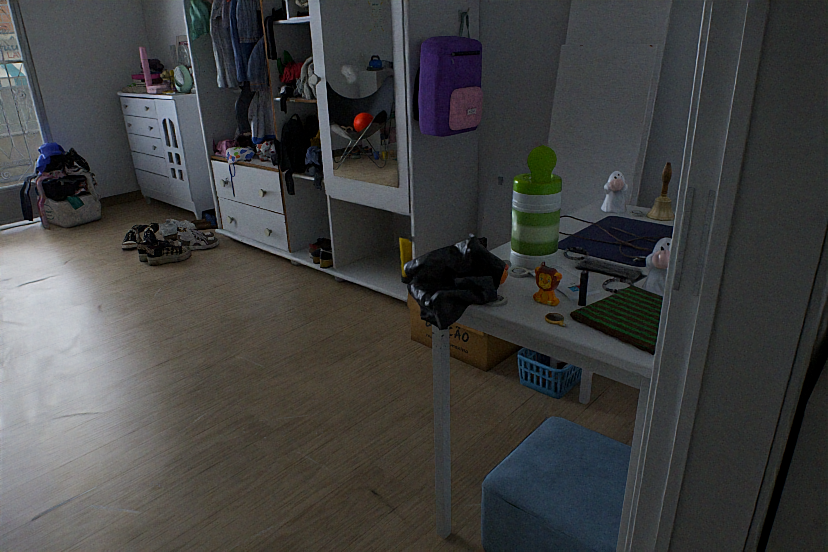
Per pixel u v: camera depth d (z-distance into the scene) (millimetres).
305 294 3069
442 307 1167
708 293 701
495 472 1445
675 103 2179
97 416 2103
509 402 2108
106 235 4165
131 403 2175
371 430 1983
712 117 647
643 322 1039
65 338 2686
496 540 1437
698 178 677
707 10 622
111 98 4753
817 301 635
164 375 2356
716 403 745
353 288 3123
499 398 2133
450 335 2384
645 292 1158
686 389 759
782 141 607
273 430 1999
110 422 2067
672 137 2225
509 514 1370
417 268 1225
